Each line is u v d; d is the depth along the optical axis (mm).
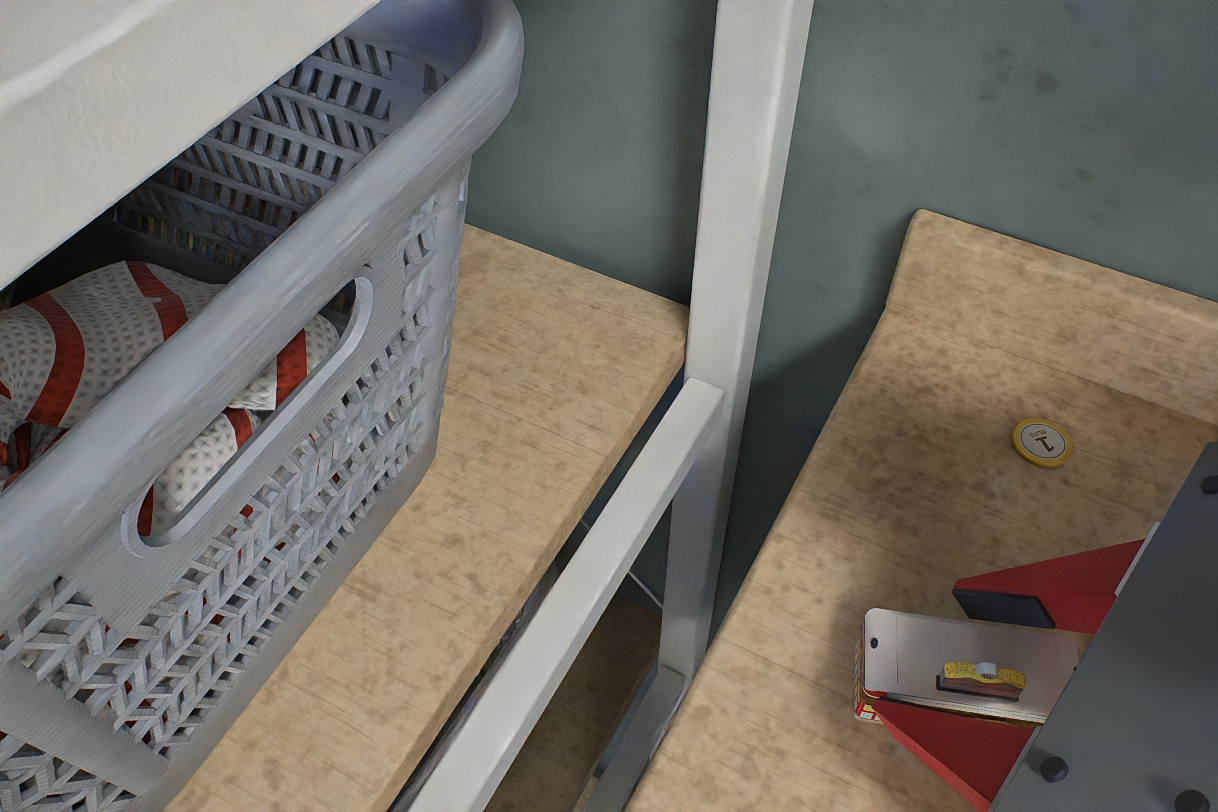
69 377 352
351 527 388
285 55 150
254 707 384
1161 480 403
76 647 255
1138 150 373
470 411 475
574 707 719
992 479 403
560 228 551
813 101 424
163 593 282
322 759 371
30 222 123
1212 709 220
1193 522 267
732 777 328
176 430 228
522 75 489
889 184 433
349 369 324
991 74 380
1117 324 408
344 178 267
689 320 489
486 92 297
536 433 467
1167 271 400
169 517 330
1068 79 368
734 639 359
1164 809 209
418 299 349
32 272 524
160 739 322
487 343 502
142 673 291
